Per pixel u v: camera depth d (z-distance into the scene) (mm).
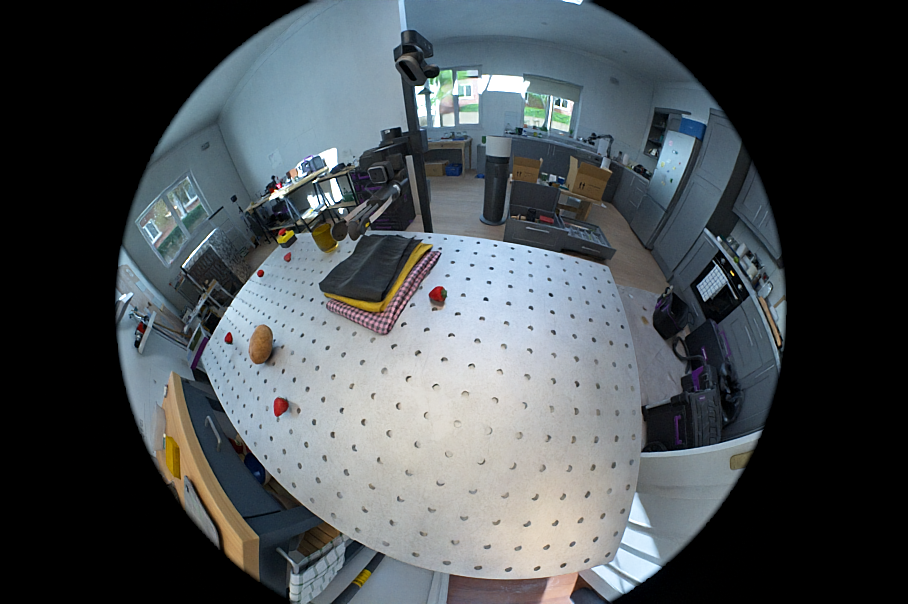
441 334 347
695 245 836
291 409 254
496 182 1562
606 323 340
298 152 1515
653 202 1382
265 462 174
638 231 1820
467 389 285
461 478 201
